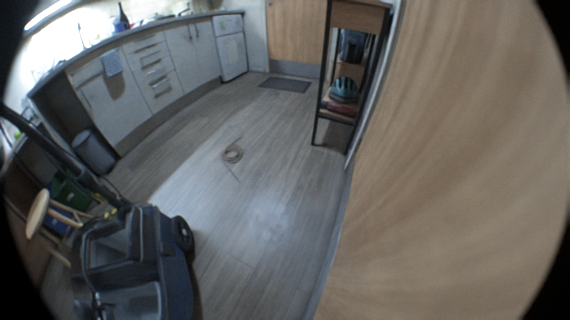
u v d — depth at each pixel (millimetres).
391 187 234
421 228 121
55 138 362
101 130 709
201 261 534
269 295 460
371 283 161
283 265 547
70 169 215
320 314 268
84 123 780
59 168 347
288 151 1008
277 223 679
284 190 805
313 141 1016
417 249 112
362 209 353
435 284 67
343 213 560
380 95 504
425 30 180
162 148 1031
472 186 73
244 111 1368
